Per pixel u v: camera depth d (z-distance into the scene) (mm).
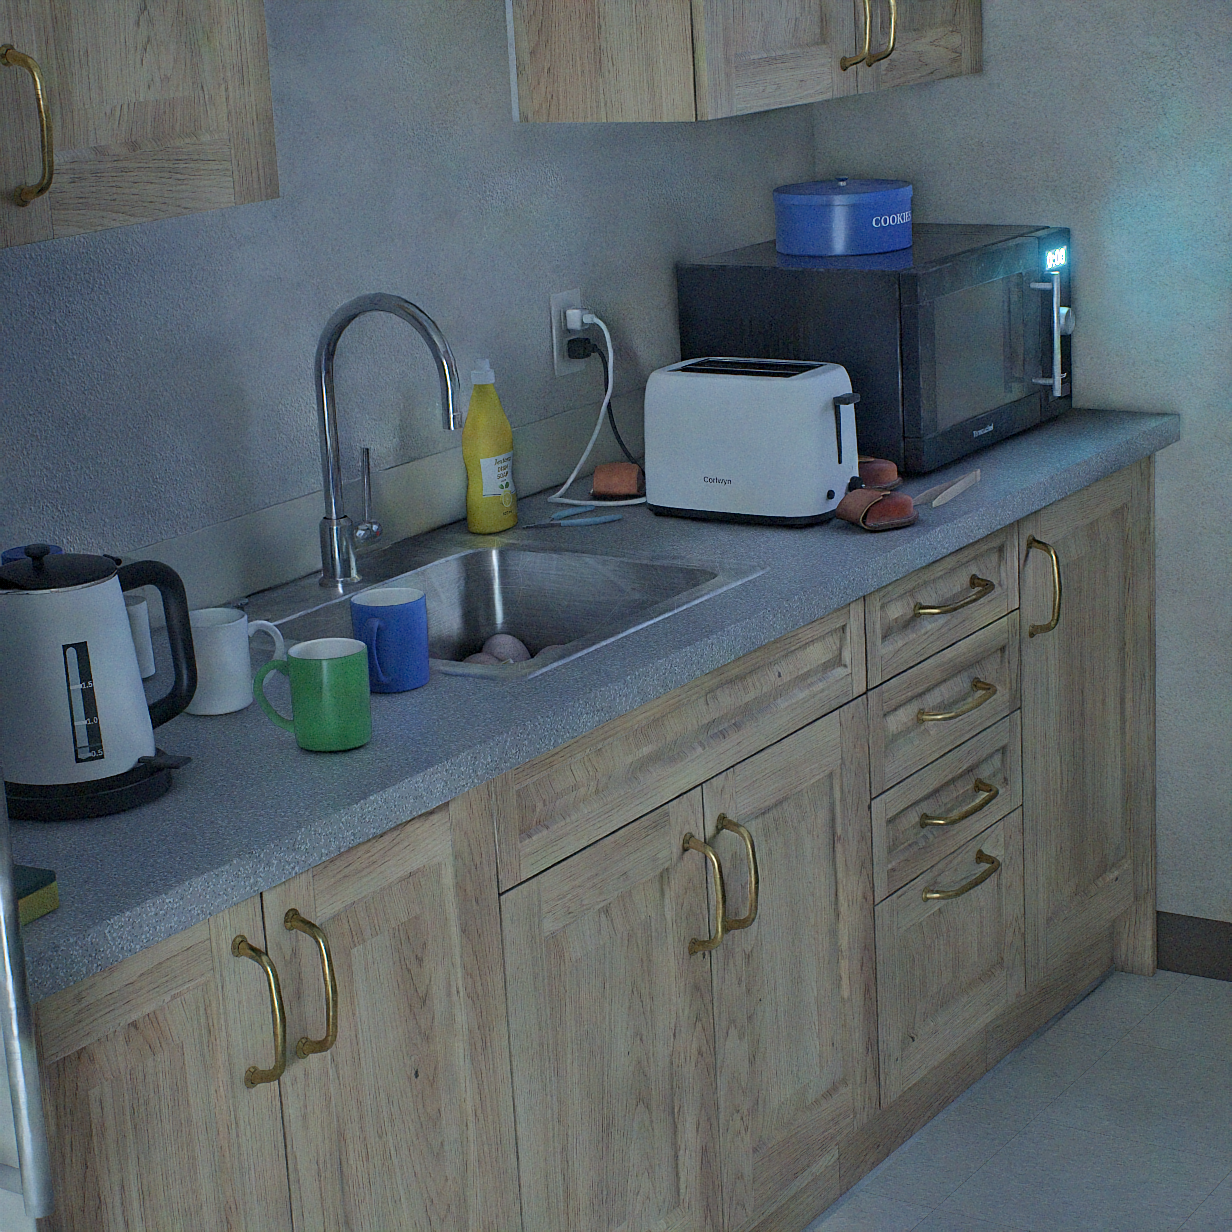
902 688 3460
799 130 4264
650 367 3970
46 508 2976
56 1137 2259
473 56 3541
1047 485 3675
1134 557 4058
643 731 2966
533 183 3681
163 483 3129
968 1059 3892
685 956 3072
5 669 2469
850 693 3343
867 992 3461
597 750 2893
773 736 3193
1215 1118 3788
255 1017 2448
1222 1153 3682
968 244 3845
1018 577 3725
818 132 4296
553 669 2876
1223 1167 3642
